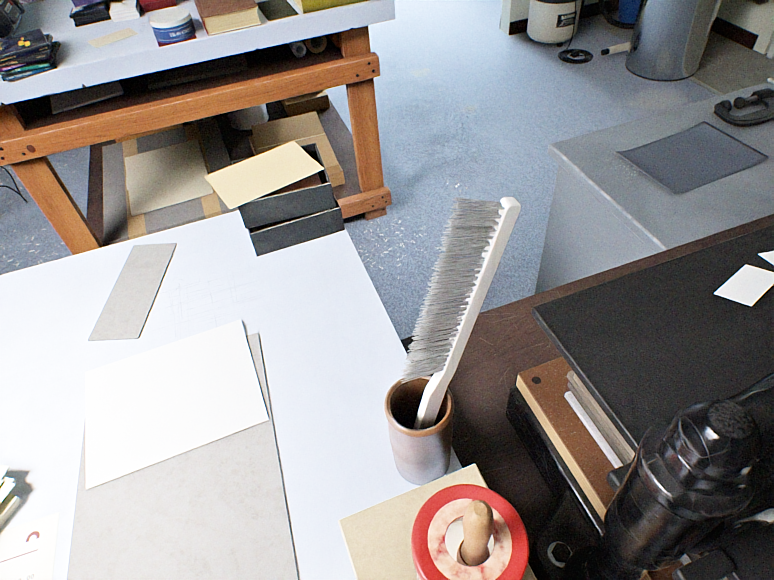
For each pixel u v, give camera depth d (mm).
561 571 469
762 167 954
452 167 2332
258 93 1589
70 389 657
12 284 796
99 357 688
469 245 353
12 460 596
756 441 242
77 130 1484
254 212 755
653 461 279
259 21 1425
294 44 1644
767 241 518
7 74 1301
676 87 2660
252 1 1419
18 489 572
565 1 2855
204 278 775
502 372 676
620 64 2868
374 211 2105
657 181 936
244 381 641
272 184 764
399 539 435
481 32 3282
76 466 586
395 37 3324
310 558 503
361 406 611
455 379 674
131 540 525
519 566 336
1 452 604
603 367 436
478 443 613
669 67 2650
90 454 590
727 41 2961
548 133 2461
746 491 266
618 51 2945
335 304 721
